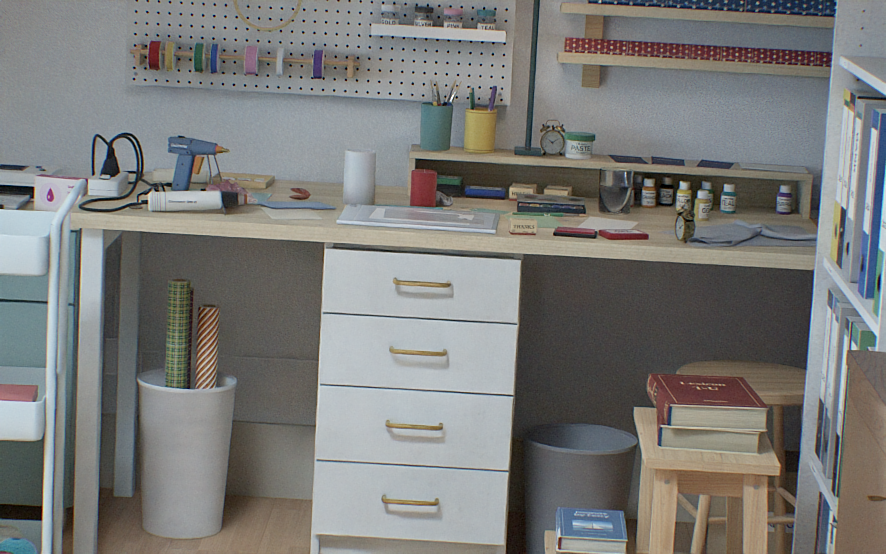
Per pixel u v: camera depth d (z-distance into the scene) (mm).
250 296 5776
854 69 4464
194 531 5467
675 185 5675
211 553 5370
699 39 5643
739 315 5752
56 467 4880
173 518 5453
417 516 5179
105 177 5332
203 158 5399
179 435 5408
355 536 5211
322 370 5130
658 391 4497
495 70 5630
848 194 4547
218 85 5654
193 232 5067
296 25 5625
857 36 4650
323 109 5695
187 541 5449
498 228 5168
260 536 5519
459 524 5179
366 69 5638
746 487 4354
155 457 5438
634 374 5783
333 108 5694
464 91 5641
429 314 5103
